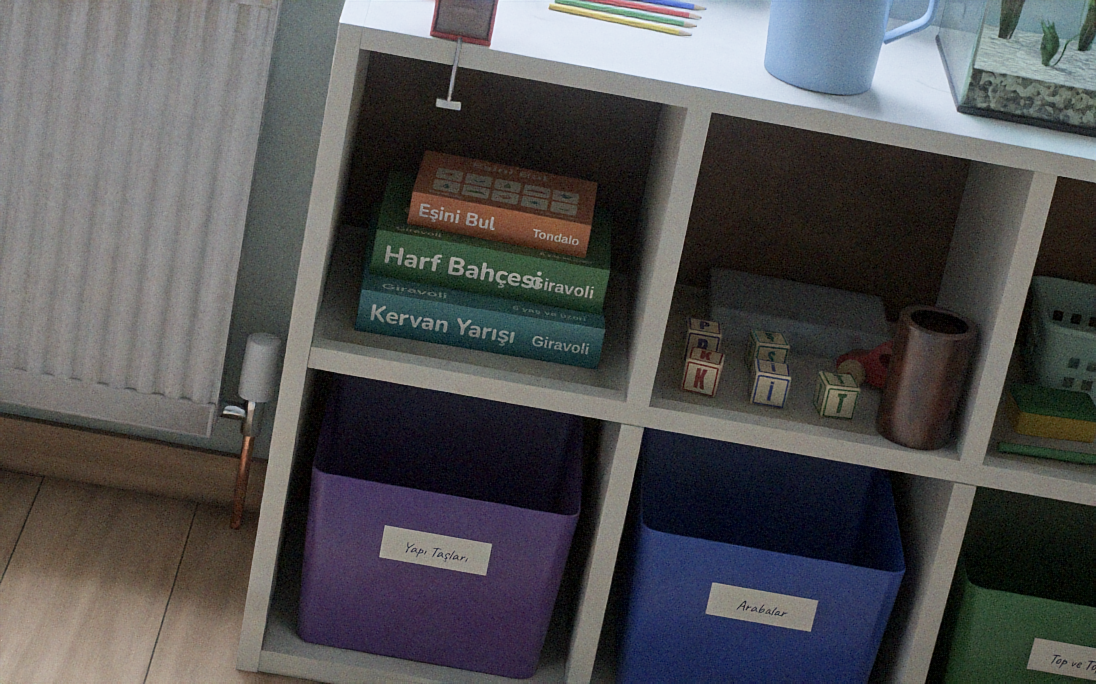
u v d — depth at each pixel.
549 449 3.686
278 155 3.613
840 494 3.698
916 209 3.592
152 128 3.499
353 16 3.152
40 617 3.451
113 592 3.534
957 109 3.222
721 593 3.394
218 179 3.526
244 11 3.447
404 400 3.669
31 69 3.481
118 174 3.522
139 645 3.434
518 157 3.582
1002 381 3.265
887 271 3.623
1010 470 3.310
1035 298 3.537
